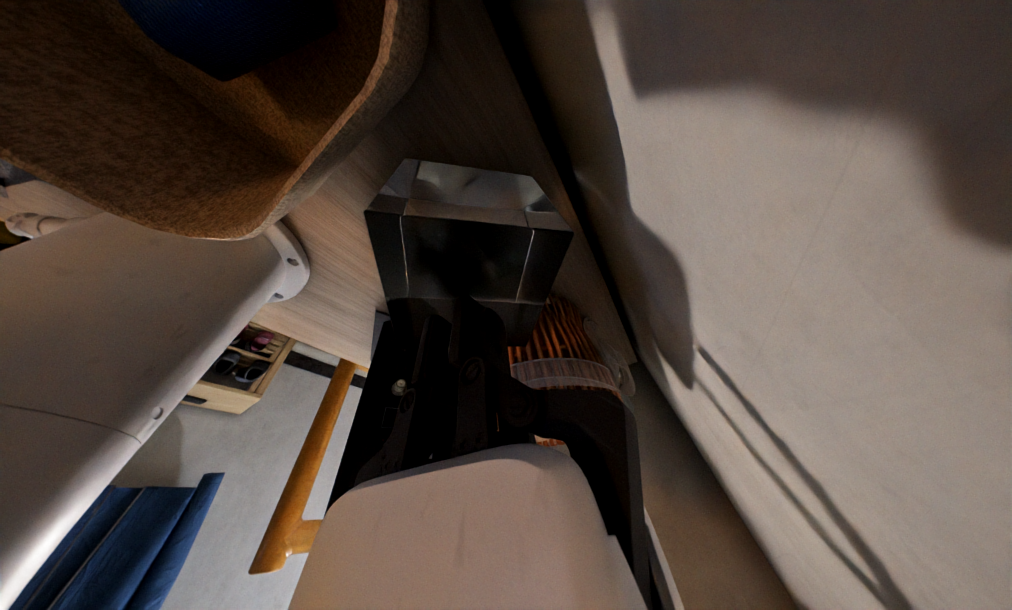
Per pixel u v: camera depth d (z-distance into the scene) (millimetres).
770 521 172
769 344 69
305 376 1565
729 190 54
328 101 134
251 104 131
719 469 270
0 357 80
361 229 198
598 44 70
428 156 165
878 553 70
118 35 104
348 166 164
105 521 780
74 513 92
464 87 140
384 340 230
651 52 53
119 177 87
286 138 144
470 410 69
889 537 62
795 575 184
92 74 91
